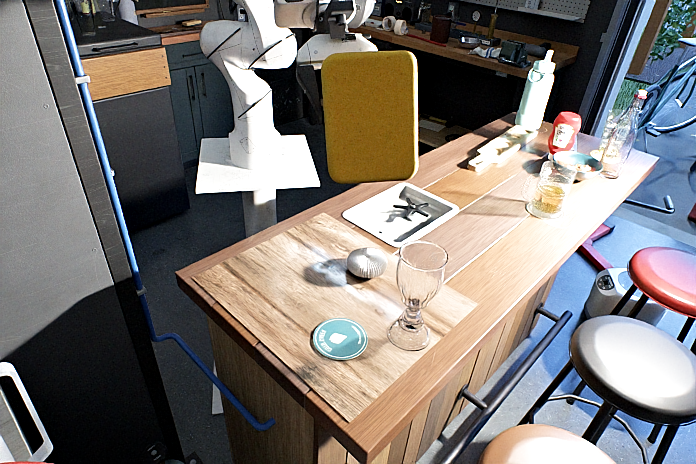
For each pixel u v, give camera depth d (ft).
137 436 4.145
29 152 2.534
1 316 2.811
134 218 8.350
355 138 2.232
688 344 6.982
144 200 8.338
